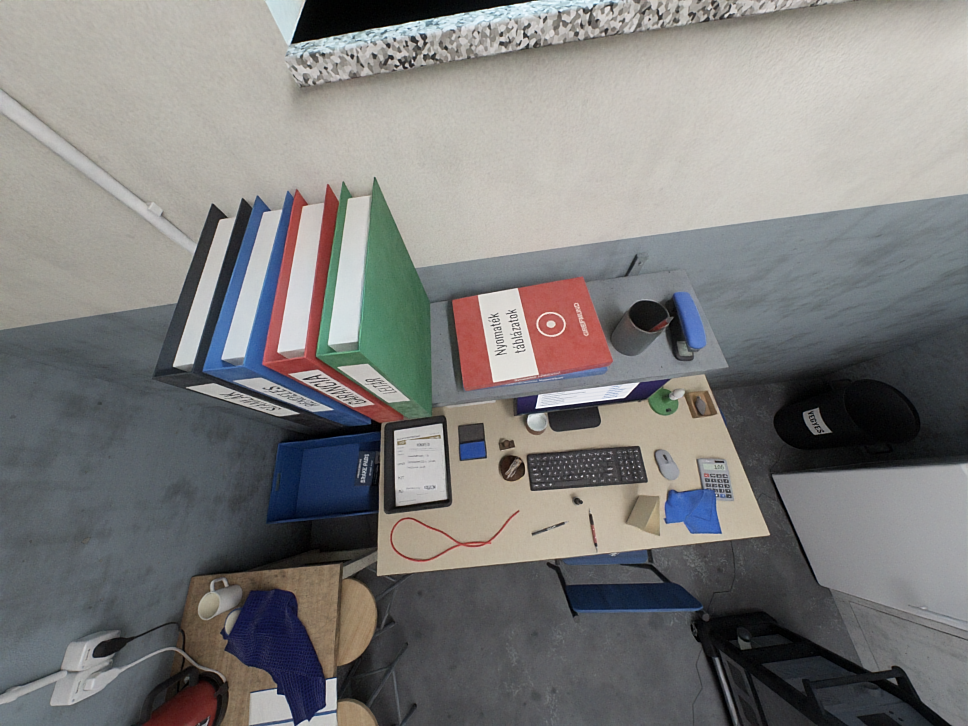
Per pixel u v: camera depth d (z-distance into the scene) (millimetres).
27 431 772
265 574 1103
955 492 979
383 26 300
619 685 1442
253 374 343
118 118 342
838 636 1438
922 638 1160
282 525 1608
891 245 712
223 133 368
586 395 976
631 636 1510
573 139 419
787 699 982
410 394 480
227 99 338
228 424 1366
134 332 727
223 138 373
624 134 419
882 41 346
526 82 353
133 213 450
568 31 295
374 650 1577
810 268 770
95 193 416
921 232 678
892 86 392
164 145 373
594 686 1449
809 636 1448
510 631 1561
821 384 1903
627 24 294
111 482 929
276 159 403
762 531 1015
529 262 644
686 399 1200
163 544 1048
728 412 1888
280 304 361
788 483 1592
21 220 439
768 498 1689
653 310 575
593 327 603
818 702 884
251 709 952
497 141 412
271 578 1097
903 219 632
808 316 1041
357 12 319
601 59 340
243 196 445
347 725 1129
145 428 1040
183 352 355
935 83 392
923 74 381
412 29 291
